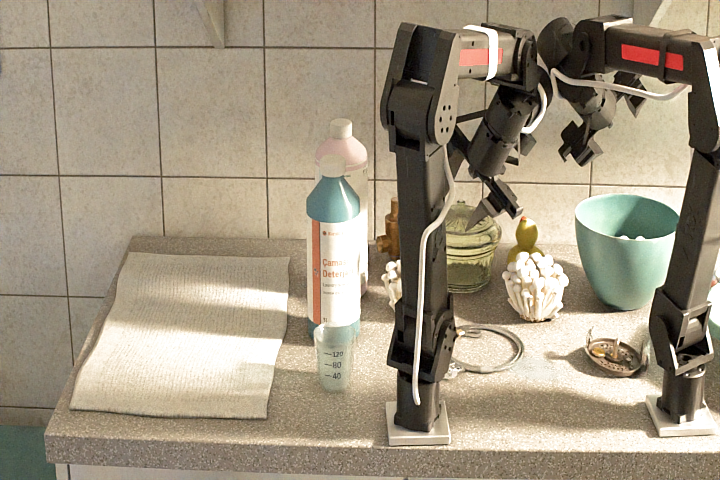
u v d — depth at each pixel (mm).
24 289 2371
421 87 1589
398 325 1716
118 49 2215
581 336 1977
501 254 2236
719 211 1634
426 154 1589
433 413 1726
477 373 1883
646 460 1703
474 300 2085
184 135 2259
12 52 2226
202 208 2301
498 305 2070
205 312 2043
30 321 2391
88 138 2270
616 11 2147
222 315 2034
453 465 1720
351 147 2017
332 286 1917
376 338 1976
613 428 1748
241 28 2193
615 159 2230
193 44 2206
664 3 1902
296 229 2304
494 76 1726
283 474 1784
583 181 2246
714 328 1828
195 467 1742
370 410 1796
